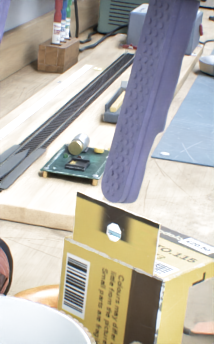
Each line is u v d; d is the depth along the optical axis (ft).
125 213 1.512
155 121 1.338
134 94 1.339
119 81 4.679
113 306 1.567
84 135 3.314
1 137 3.485
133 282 1.528
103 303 1.581
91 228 1.571
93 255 1.578
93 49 5.809
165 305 1.507
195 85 5.018
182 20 1.295
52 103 4.087
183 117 4.292
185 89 4.937
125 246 1.525
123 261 1.534
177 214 3.040
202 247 1.633
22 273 2.472
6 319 1.513
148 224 1.483
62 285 1.642
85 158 3.229
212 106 4.572
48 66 4.999
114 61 5.157
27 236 2.726
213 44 6.476
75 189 2.997
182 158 3.642
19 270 2.488
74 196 2.931
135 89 1.341
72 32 6.101
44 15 5.435
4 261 2.156
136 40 5.623
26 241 2.688
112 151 1.379
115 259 1.548
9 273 2.218
